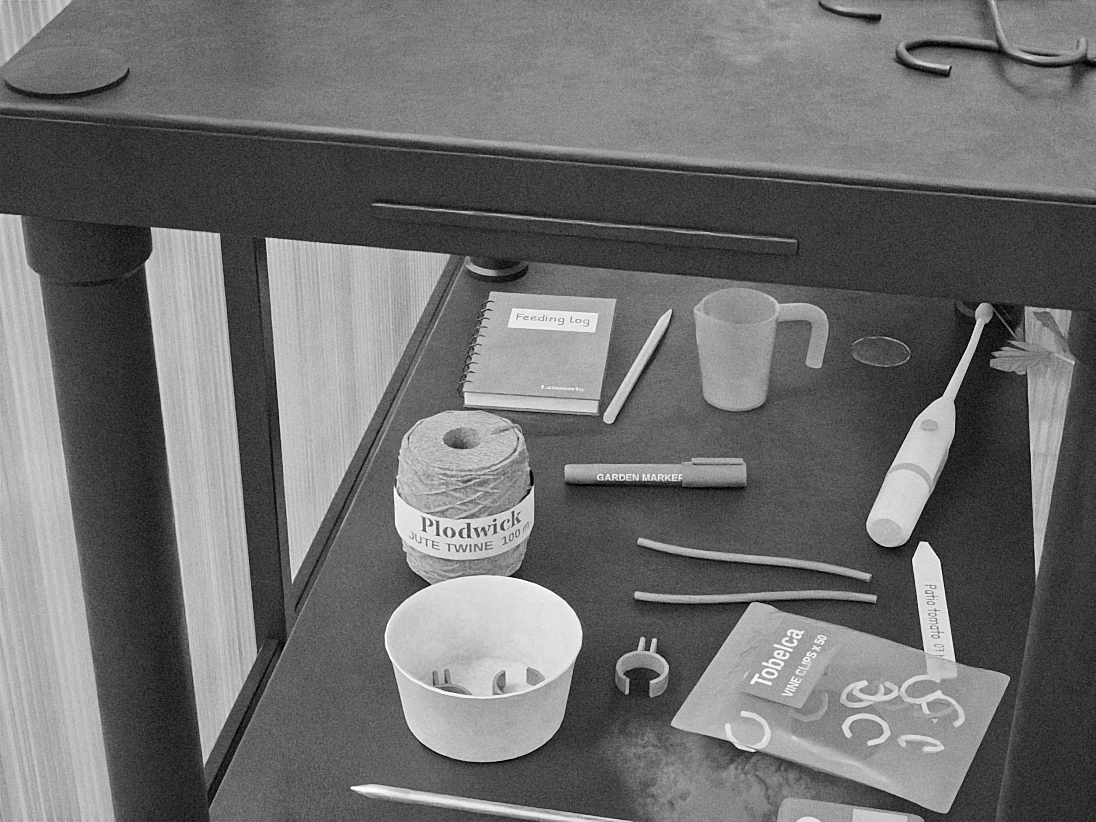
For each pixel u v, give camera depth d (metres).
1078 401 0.674
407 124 0.654
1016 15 0.742
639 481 1.268
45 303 0.723
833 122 0.658
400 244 0.668
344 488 1.450
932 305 1.478
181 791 0.840
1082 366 0.668
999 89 0.683
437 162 0.650
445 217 0.657
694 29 0.728
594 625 1.153
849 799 1.032
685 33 0.724
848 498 1.264
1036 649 0.729
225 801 1.028
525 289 1.495
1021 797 0.760
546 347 1.396
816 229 0.638
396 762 1.053
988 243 0.630
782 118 0.661
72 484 0.762
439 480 1.139
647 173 0.638
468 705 1.024
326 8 0.743
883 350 1.422
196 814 0.854
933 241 0.633
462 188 0.653
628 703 1.095
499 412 1.348
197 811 0.854
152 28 0.725
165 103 0.667
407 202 0.659
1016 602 1.174
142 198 0.676
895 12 0.744
